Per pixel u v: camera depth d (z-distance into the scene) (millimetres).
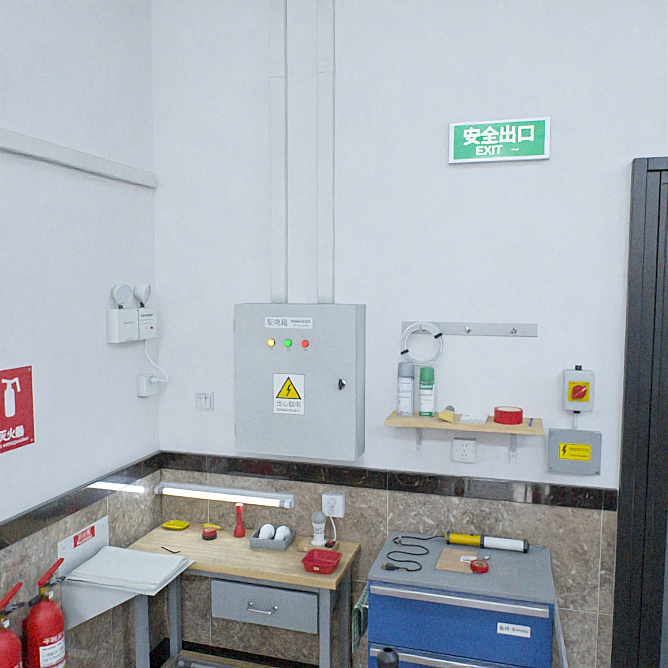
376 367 2537
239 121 2620
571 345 2321
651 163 2157
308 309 2430
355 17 2450
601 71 2220
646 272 2207
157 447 2834
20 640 2041
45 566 2144
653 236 2191
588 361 2308
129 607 2621
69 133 2233
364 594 2291
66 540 2238
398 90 2426
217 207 2679
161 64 2701
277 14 2495
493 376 2409
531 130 2279
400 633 2127
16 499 2039
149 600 2765
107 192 2447
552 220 2305
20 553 2034
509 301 2371
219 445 2765
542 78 2277
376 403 2548
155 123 2731
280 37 2499
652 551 2278
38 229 2103
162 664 2870
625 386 2237
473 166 2369
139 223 2657
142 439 2719
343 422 2426
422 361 2437
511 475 2419
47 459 2170
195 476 2788
